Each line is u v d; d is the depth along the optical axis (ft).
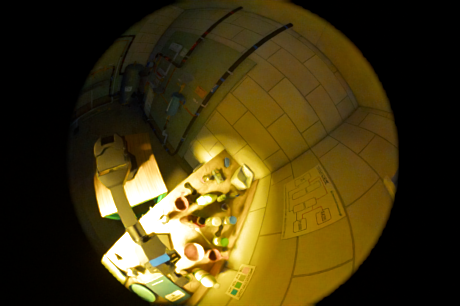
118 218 1.006
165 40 2.005
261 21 0.959
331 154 1.517
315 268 0.345
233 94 2.674
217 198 2.258
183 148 4.382
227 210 2.272
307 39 0.849
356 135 0.988
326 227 0.693
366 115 0.717
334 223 0.631
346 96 1.224
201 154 4.166
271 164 3.165
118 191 0.406
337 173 1.111
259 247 1.217
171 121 4.009
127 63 1.724
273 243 1.123
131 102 3.817
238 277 0.805
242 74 2.239
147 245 0.377
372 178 0.374
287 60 1.611
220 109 3.034
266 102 2.441
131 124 3.842
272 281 0.518
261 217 1.878
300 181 1.835
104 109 2.214
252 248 1.281
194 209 1.781
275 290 0.357
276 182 2.586
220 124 3.264
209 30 1.438
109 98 2.365
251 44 1.676
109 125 2.570
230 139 3.362
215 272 1.021
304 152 2.552
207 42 1.898
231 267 1.077
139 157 1.550
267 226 1.540
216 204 2.180
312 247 0.628
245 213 2.299
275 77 2.015
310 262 0.466
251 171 3.571
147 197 1.338
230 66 2.216
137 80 2.992
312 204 1.173
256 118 2.758
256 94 2.440
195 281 0.785
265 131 2.811
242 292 0.493
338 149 1.386
